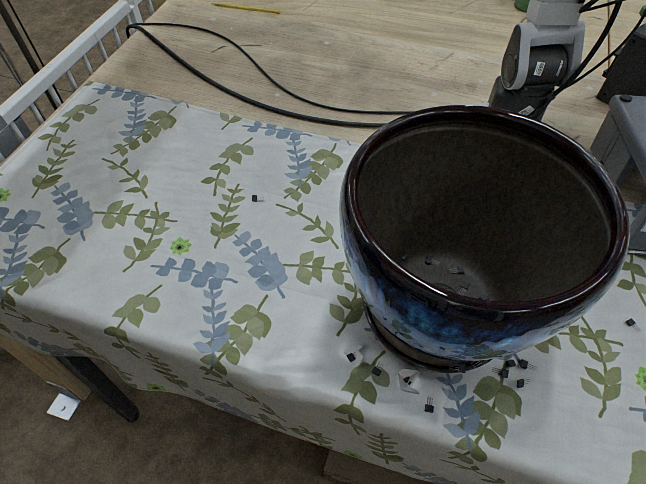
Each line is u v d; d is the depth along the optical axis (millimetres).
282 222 713
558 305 374
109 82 918
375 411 548
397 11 1133
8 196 748
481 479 582
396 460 635
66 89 2206
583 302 382
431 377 570
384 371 576
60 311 629
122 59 962
